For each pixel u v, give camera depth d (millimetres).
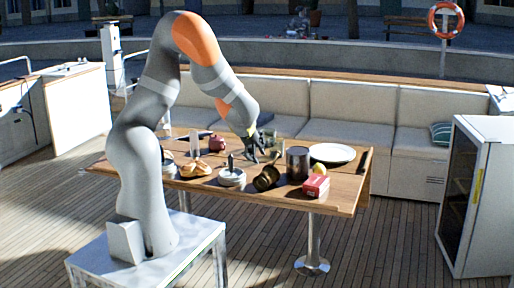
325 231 2863
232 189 1884
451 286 2223
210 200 3330
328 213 1733
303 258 2569
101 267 1369
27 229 2914
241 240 2798
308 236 2415
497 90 3203
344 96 3499
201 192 1940
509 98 2970
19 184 3636
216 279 1707
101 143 4594
